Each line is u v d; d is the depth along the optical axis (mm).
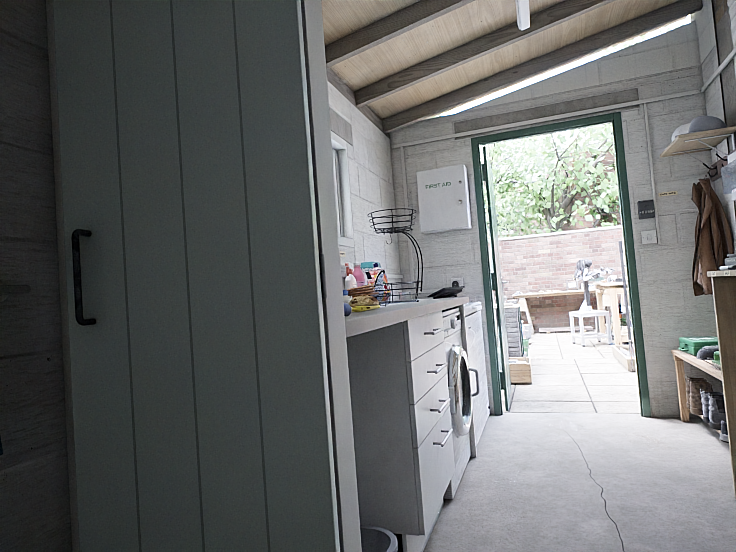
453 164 3748
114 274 881
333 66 2847
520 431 3176
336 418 885
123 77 893
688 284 3208
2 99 1038
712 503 2006
